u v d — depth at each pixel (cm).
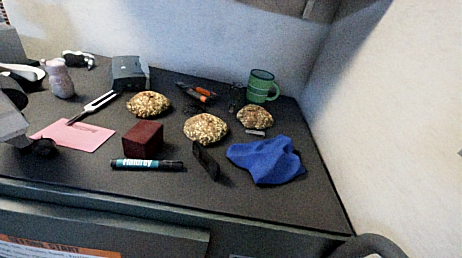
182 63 83.8
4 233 37.2
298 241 37.4
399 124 36.0
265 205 38.3
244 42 77.8
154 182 37.4
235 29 75.4
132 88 62.6
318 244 37.6
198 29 76.1
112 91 58.4
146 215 35.4
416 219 29.9
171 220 35.9
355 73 52.0
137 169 39.0
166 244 36.0
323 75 70.2
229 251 41.3
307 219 37.6
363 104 46.5
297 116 72.2
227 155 46.5
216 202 36.6
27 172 33.9
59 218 33.0
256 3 70.3
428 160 30.0
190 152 45.9
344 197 46.2
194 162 43.6
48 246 38.9
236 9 71.7
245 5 70.8
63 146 39.8
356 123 47.5
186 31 76.7
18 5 75.3
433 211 28.0
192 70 85.3
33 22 78.3
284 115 70.7
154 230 34.3
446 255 25.5
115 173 37.2
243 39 77.2
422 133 31.6
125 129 47.6
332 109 59.5
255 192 40.4
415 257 29.0
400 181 33.6
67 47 82.9
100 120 48.4
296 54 79.2
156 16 74.4
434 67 32.1
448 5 32.0
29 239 37.7
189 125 51.4
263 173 41.2
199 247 36.0
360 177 42.6
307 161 52.1
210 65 83.6
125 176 37.1
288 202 40.0
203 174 41.4
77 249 39.0
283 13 71.5
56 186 33.7
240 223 35.1
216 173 38.9
